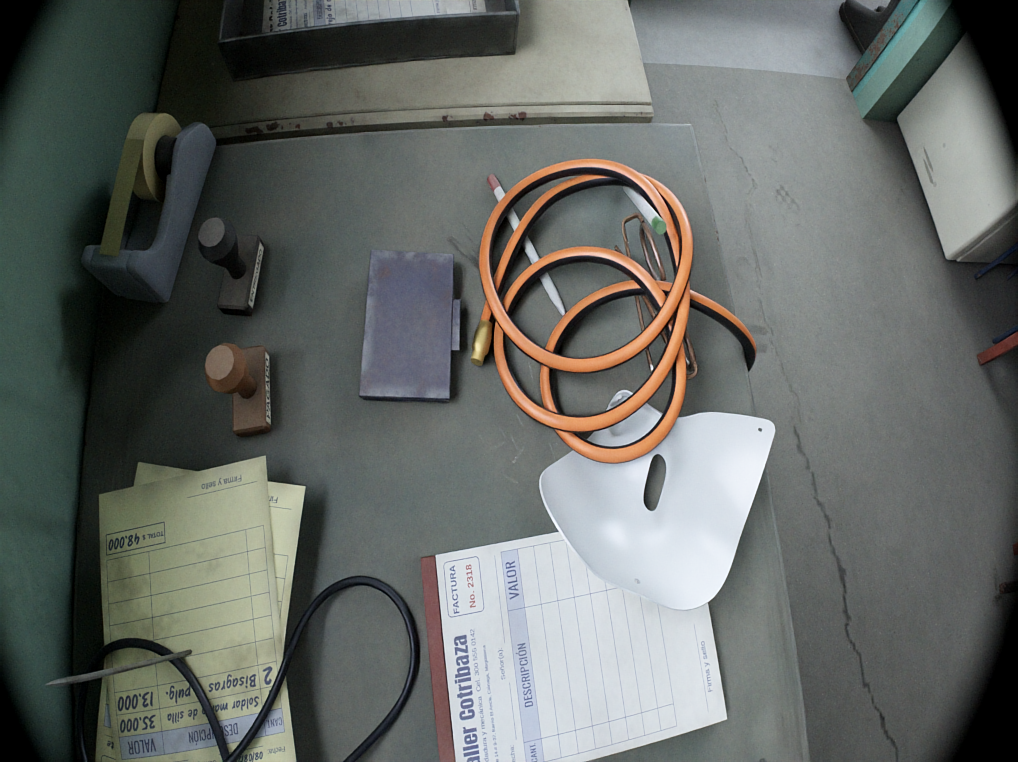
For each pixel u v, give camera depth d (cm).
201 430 39.4
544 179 45.4
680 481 39.9
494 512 39.6
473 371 42.5
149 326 41.3
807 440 123.6
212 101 52.4
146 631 32.6
